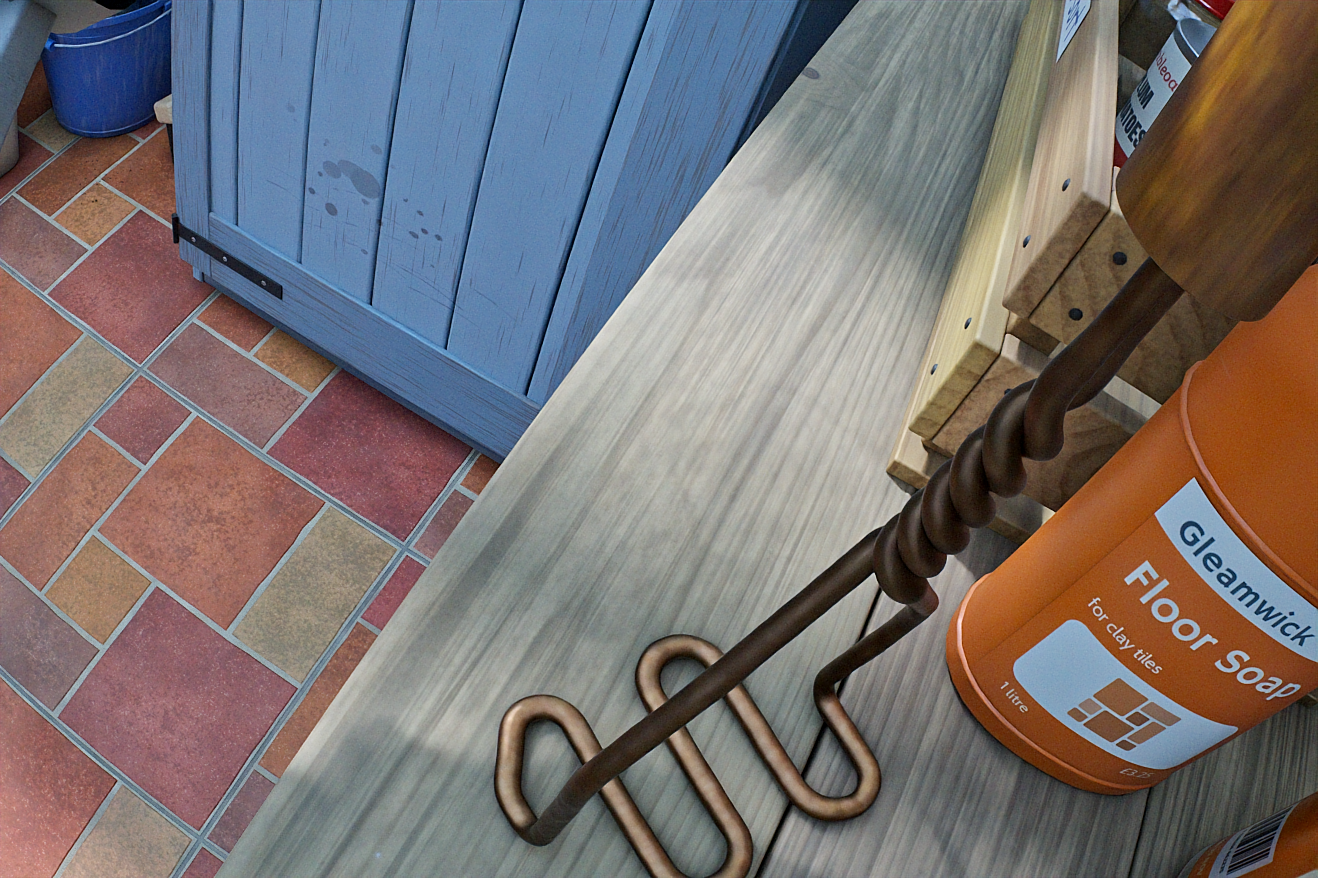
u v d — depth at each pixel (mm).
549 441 315
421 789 243
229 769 1015
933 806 279
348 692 252
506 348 1143
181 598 1111
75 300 1289
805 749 280
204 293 1364
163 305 1331
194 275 1369
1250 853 238
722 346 357
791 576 312
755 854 257
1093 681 255
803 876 257
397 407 1353
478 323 1135
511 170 962
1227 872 243
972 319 311
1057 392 135
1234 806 304
